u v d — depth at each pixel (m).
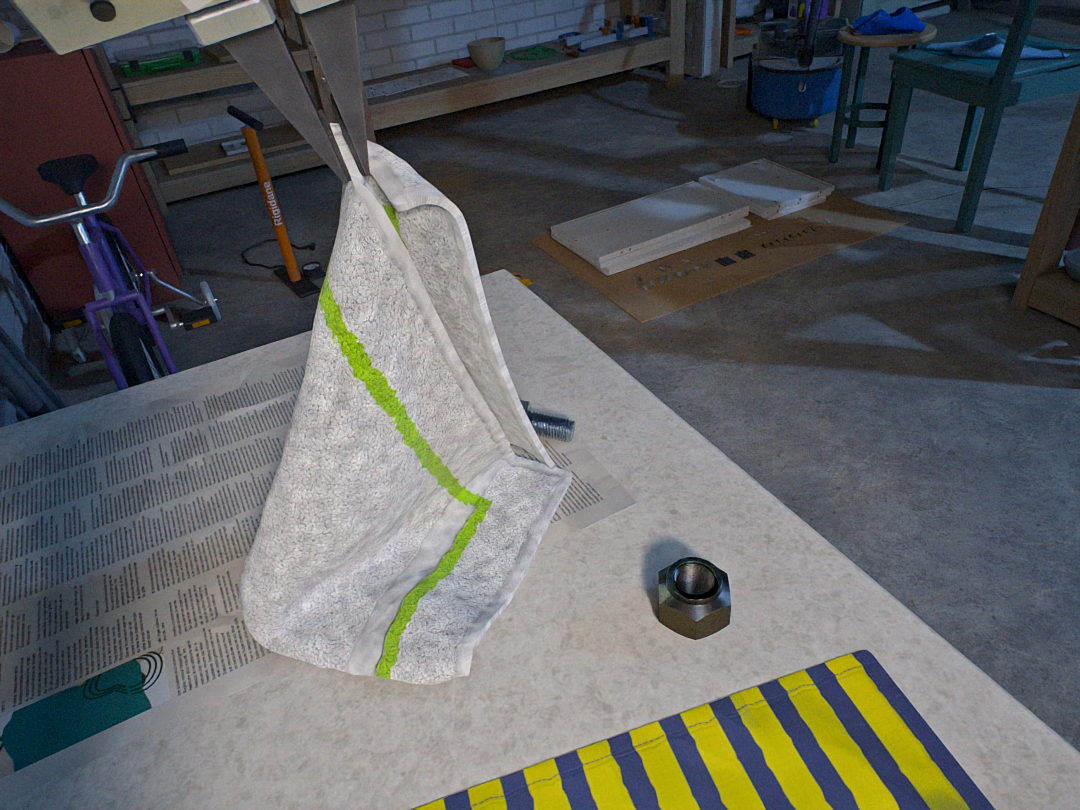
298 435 0.400
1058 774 0.372
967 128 2.702
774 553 0.494
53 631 0.497
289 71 0.271
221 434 0.652
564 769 0.393
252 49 0.255
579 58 3.657
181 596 0.511
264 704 0.440
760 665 0.431
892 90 2.704
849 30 2.752
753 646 0.441
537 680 0.436
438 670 0.429
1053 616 1.285
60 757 0.426
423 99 3.406
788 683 0.420
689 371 1.939
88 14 0.213
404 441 0.427
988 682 0.412
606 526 0.526
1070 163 1.791
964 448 1.625
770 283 2.260
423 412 0.431
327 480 0.410
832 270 2.288
